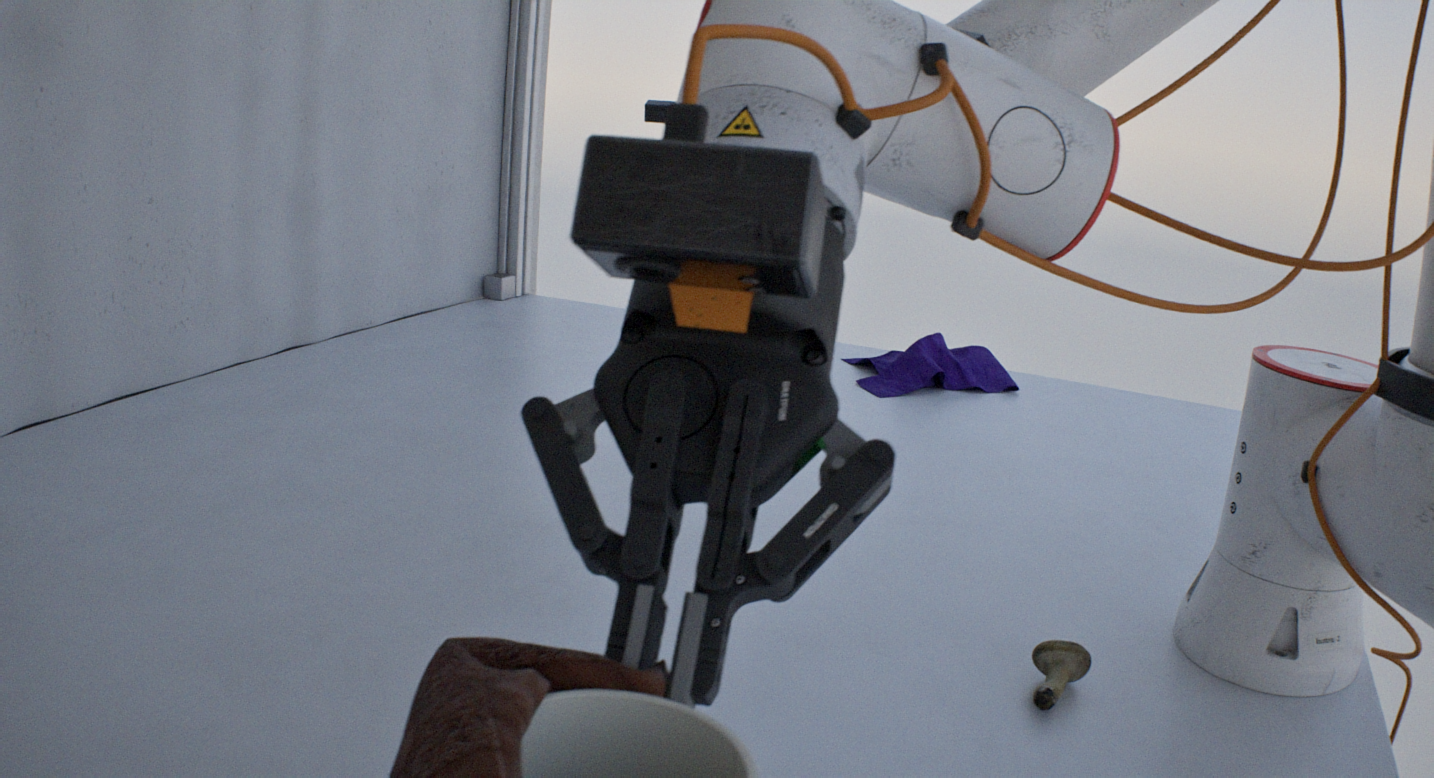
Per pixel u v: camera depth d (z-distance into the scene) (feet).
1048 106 1.475
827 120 1.297
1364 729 2.029
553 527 2.867
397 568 2.532
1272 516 2.192
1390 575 1.810
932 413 4.206
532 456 3.389
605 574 1.170
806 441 1.185
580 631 2.329
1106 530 3.123
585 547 1.133
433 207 5.210
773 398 1.202
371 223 4.776
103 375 3.485
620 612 1.115
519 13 5.429
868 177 1.511
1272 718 2.089
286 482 2.979
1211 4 1.878
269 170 4.110
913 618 2.510
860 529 3.021
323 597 2.341
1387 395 1.806
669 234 0.975
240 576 2.382
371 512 2.841
